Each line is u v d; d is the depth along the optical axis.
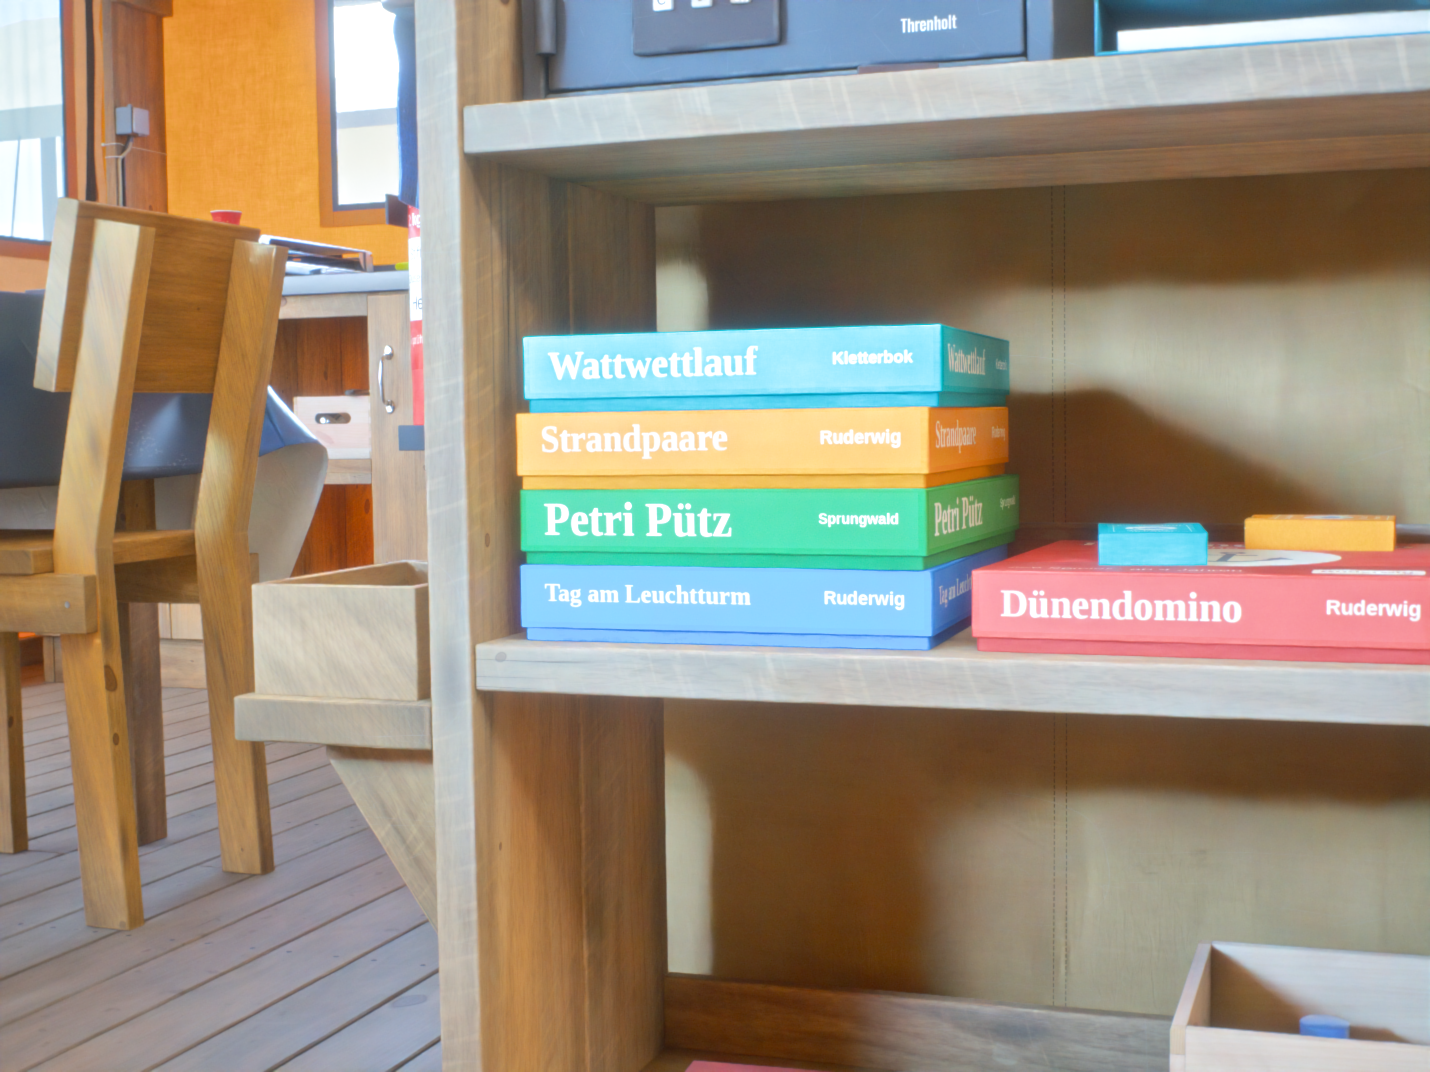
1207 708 1.033
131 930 2.212
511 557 1.235
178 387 2.381
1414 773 1.357
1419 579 1.011
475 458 1.185
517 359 1.241
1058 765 1.463
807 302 1.497
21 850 2.633
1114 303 1.416
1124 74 1.024
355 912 2.285
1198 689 1.033
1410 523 1.348
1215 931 1.438
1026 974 1.484
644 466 1.163
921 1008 1.434
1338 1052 1.080
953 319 1.467
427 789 1.273
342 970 2.042
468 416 1.175
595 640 1.184
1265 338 1.395
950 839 1.500
